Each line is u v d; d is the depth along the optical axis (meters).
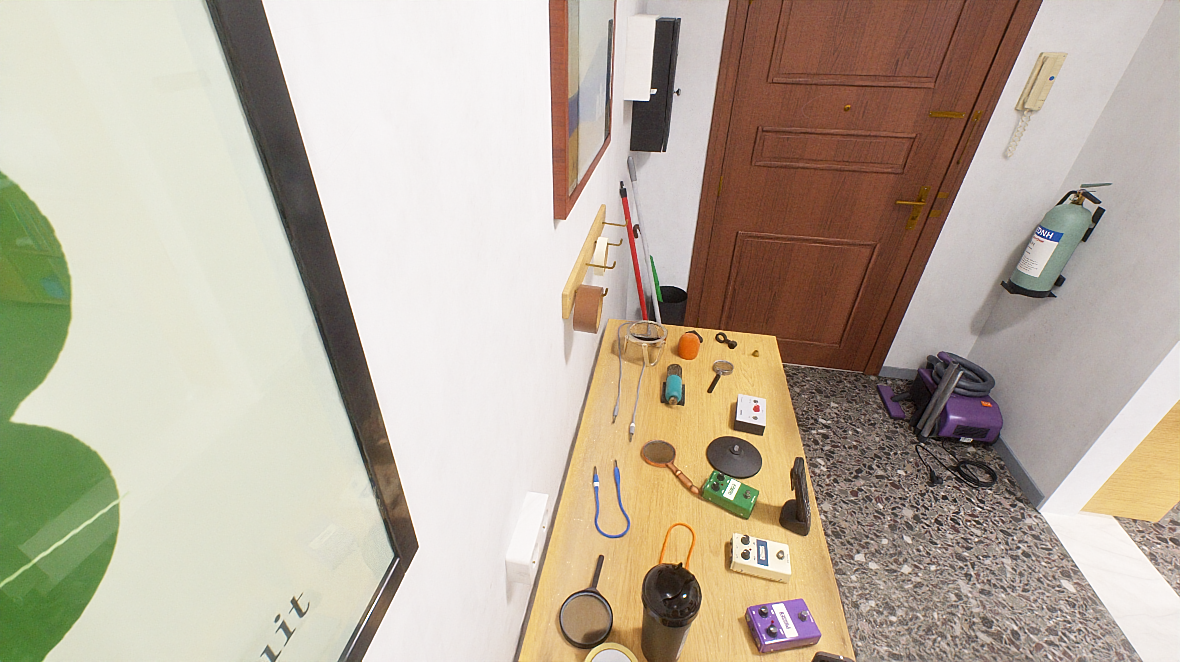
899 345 2.829
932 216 2.417
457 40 0.423
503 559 0.762
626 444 1.310
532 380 0.821
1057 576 1.938
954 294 2.617
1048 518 2.151
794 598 0.981
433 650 0.520
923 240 2.484
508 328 0.656
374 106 0.318
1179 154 1.760
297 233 0.233
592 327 1.031
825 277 2.681
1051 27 1.979
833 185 2.429
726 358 1.629
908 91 2.170
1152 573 1.955
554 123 0.759
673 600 0.767
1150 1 1.893
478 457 0.594
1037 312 2.317
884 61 2.123
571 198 0.866
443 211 0.431
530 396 0.820
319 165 0.275
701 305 2.910
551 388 0.987
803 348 2.947
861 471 2.349
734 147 2.413
